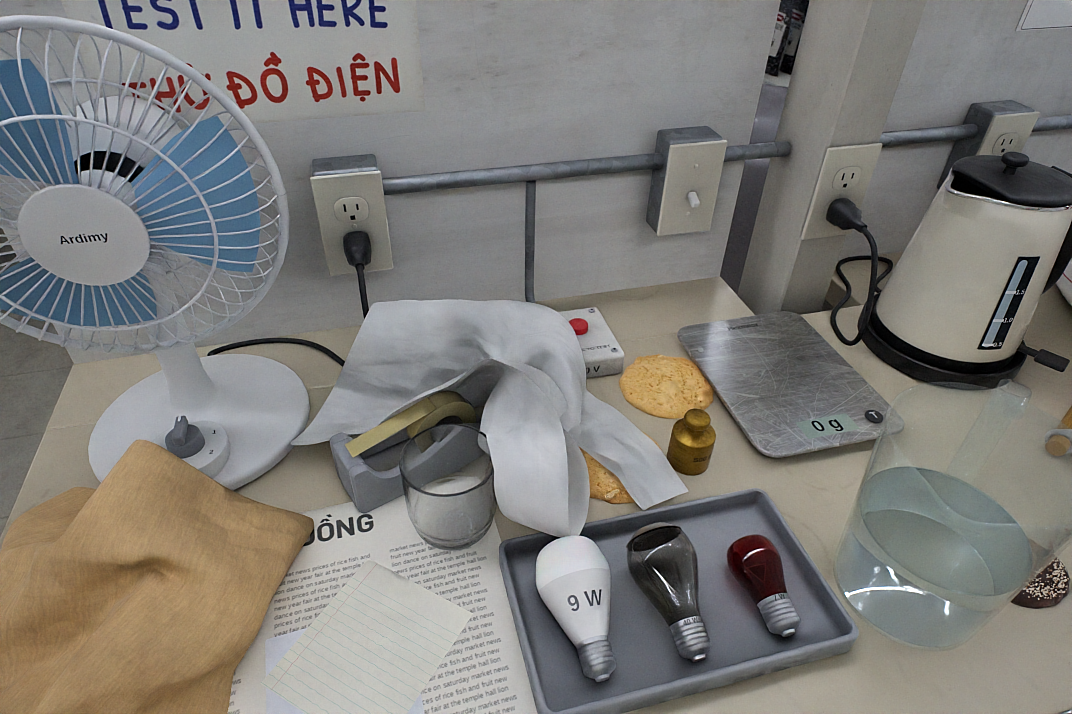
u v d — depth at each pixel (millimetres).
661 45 726
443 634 525
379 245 733
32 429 1938
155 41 605
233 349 801
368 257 703
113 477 506
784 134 823
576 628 493
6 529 596
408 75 677
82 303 506
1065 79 892
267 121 670
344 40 643
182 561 484
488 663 508
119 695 436
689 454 639
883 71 712
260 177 703
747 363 766
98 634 451
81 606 483
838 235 837
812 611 540
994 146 868
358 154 714
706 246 909
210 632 469
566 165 754
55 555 472
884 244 992
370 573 566
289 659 506
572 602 497
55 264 479
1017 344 751
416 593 552
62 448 673
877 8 667
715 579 561
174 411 659
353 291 813
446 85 694
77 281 491
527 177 747
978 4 792
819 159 767
